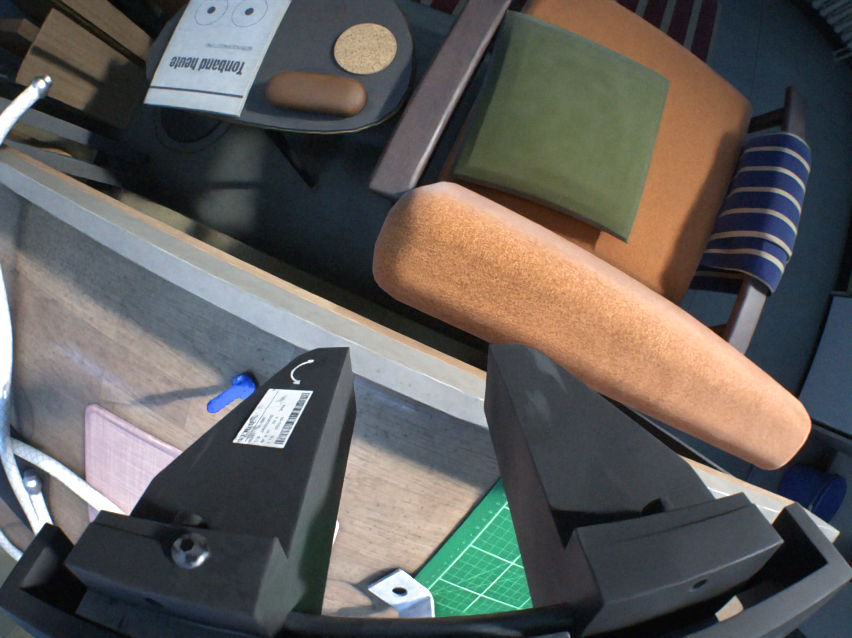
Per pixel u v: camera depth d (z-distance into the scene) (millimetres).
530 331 287
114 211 239
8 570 727
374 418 287
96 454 282
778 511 255
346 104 484
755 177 538
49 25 476
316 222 1041
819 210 1075
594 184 551
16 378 273
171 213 886
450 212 268
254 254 910
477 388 246
